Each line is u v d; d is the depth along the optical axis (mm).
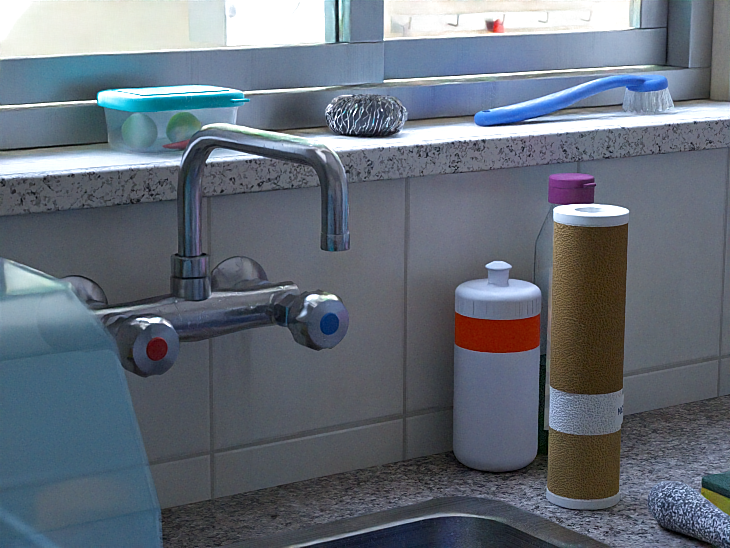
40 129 1515
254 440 1538
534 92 1815
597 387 1475
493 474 1590
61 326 1401
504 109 1703
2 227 1374
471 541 1484
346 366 1581
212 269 1486
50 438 1427
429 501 1510
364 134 1604
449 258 1627
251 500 1516
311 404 1566
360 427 1601
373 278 1582
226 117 1616
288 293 1434
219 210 1481
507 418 1575
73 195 1386
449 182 1612
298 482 1565
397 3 4225
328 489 1546
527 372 1576
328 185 1216
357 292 1574
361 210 1562
